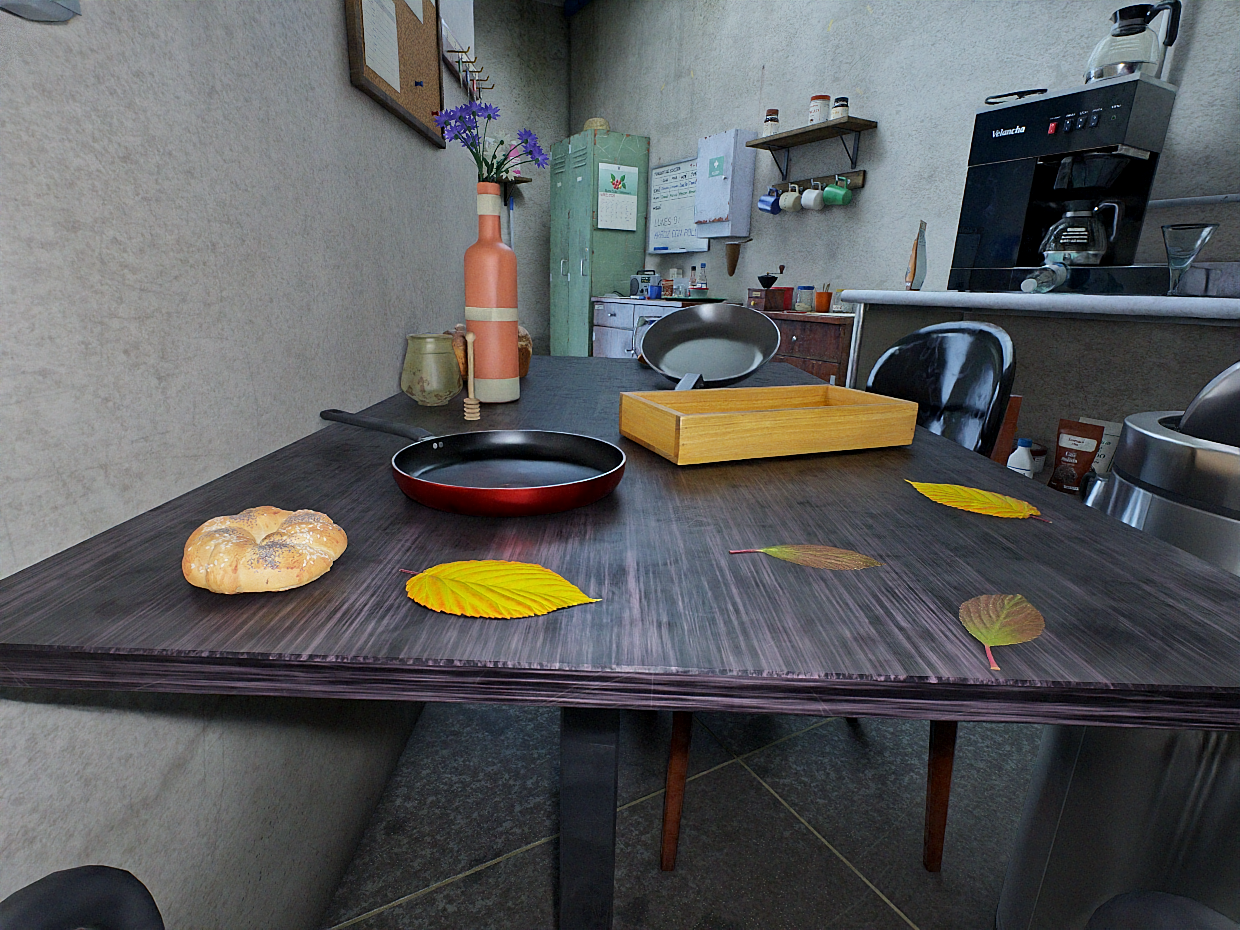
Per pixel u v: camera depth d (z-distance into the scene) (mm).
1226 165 1766
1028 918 834
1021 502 547
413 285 1233
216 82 629
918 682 298
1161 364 1944
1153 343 1955
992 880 1022
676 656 309
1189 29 1799
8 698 433
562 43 4771
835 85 2829
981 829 1119
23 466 438
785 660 308
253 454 713
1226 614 366
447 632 324
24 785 447
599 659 305
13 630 315
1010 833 1112
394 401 937
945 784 985
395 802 1141
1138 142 1710
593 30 4500
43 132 445
